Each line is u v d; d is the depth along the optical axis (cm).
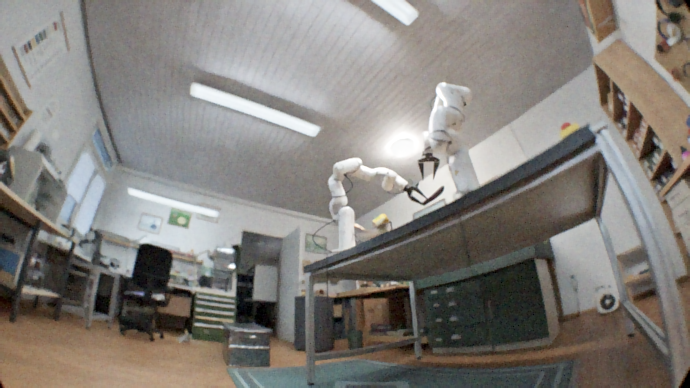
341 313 418.0
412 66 212.1
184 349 172.2
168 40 161.5
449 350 179.2
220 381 107.4
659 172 93.6
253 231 440.8
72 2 85.8
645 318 34.0
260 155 331.3
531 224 102.1
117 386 56.3
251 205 456.2
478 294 171.6
